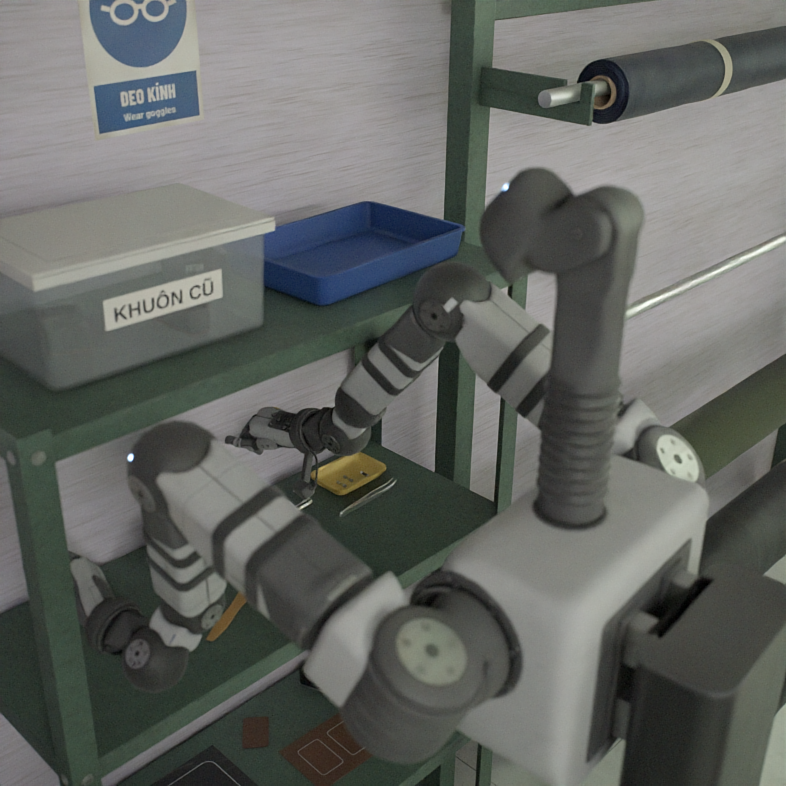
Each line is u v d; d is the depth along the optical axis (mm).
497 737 931
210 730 1803
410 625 840
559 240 837
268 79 1489
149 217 1189
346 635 825
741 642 875
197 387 1123
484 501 1696
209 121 1439
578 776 935
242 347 1206
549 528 939
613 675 918
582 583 866
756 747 949
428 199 1820
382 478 1757
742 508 2626
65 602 1081
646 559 917
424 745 830
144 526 1026
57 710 1130
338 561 879
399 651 818
